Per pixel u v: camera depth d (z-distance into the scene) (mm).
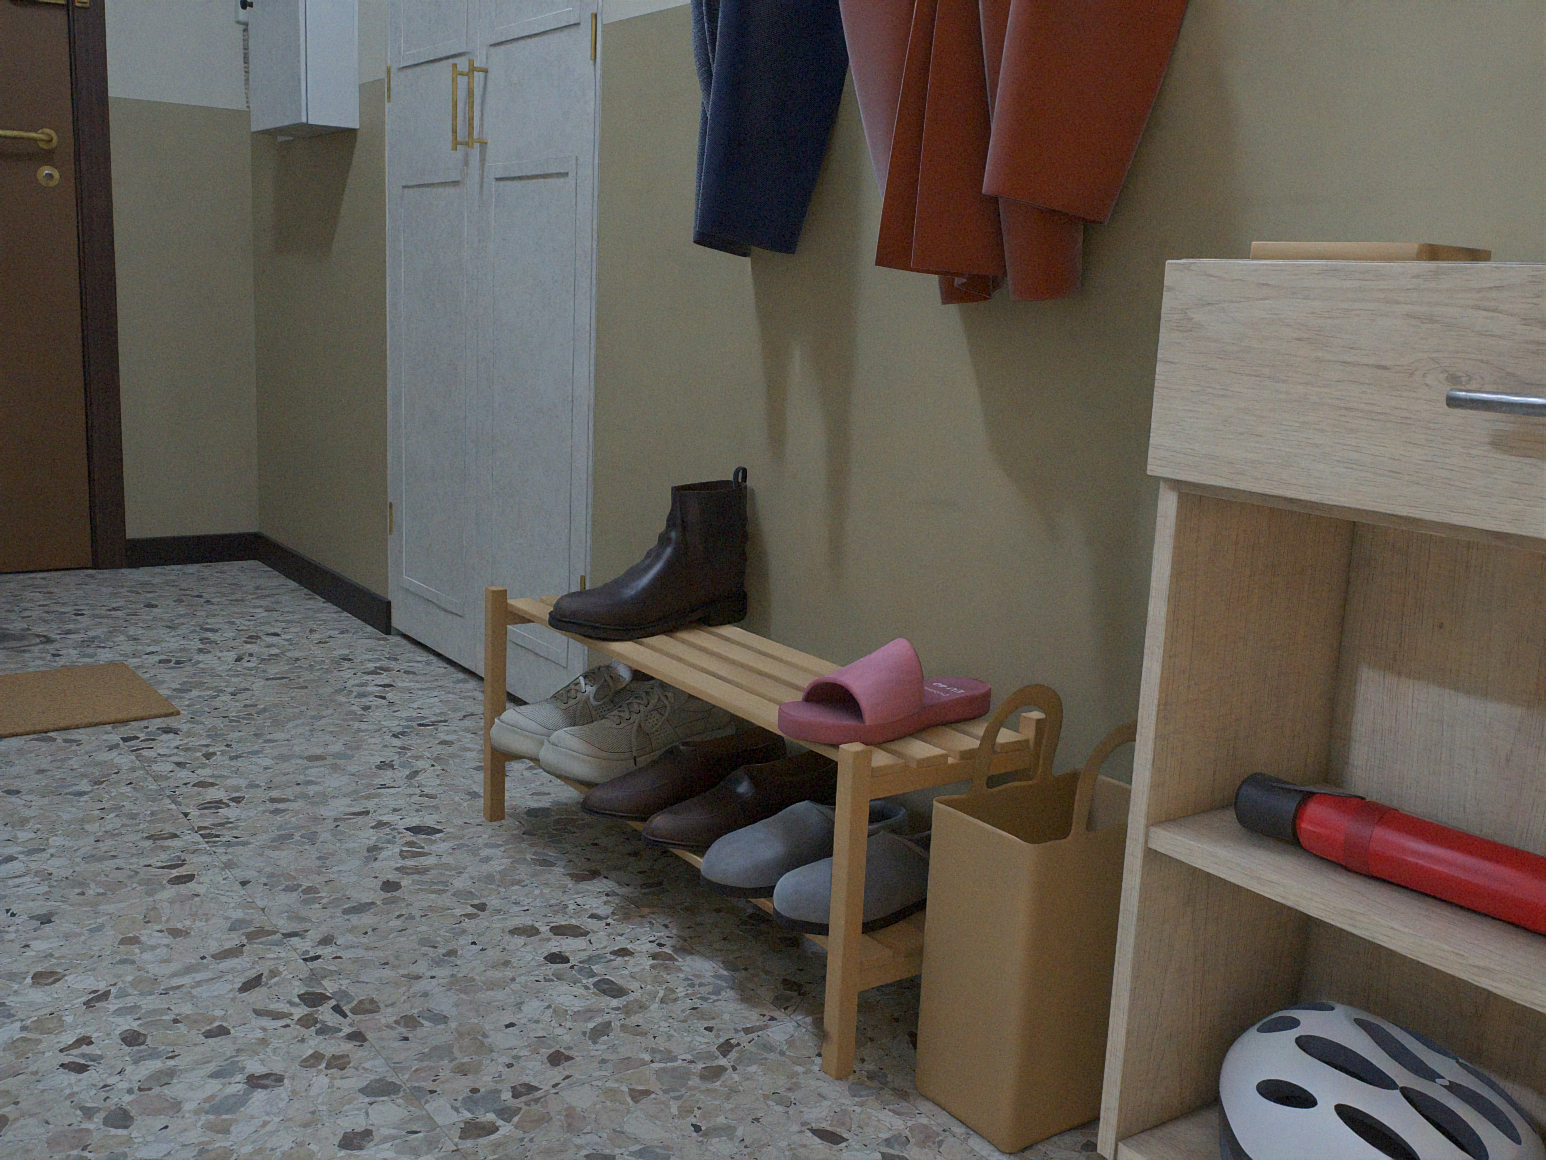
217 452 3853
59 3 3446
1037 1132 1370
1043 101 1367
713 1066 1485
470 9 2641
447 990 1618
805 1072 1482
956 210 1468
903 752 1476
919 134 1474
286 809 2138
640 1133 1362
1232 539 1150
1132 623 1485
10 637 3028
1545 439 858
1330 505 999
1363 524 1233
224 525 3897
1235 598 1166
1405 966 1231
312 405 3515
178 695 2677
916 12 1440
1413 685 1206
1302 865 1085
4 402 3549
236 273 3799
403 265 2984
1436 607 1185
